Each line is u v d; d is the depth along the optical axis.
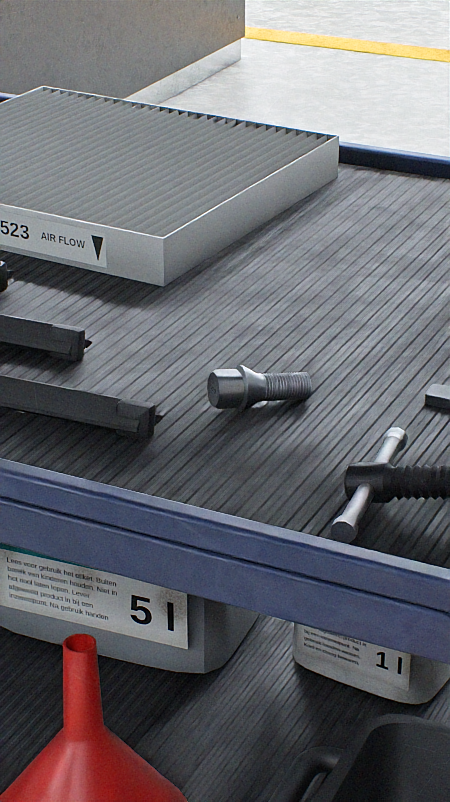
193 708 1.114
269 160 1.057
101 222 0.954
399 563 0.647
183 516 0.681
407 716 0.995
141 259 0.938
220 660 1.143
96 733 0.940
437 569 0.643
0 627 1.202
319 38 3.622
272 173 1.046
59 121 1.143
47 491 0.708
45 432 0.774
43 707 1.115
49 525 0.716
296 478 0.734
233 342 0.868
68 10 2.762
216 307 0.911
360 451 0.757
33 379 0.826
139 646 1.142
